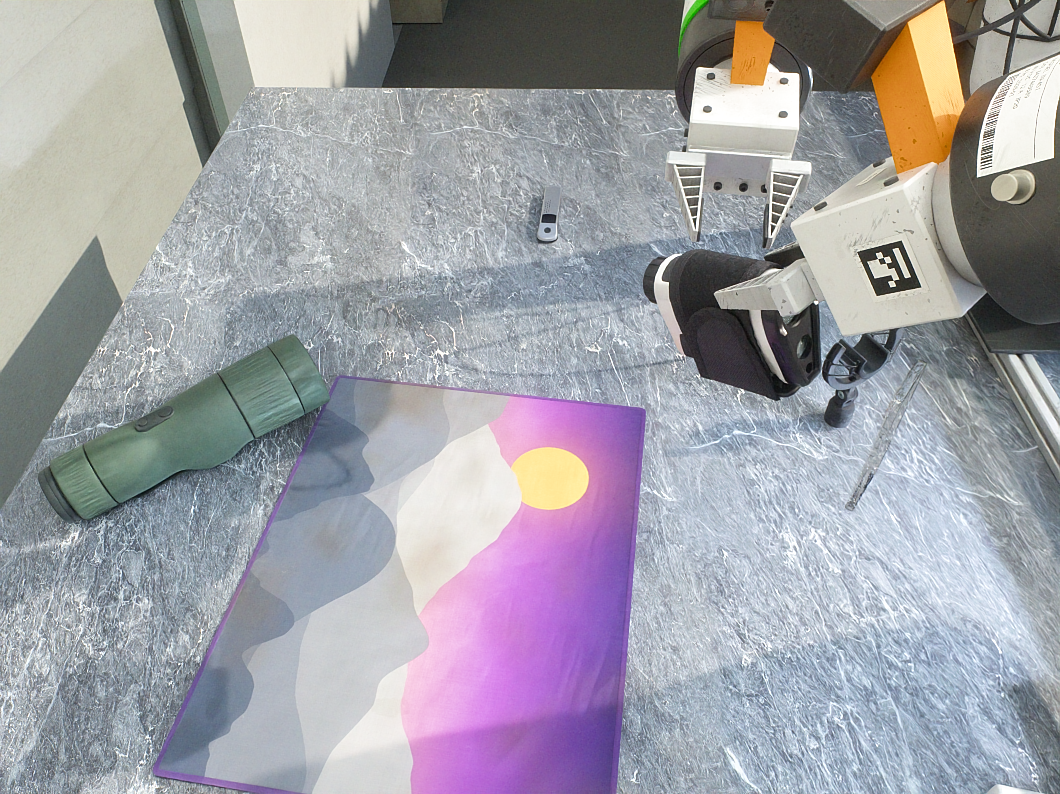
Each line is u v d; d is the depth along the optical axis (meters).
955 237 0.323
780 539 0.787
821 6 0.311
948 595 0.744
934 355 0.975
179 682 0.685
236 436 0.818
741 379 0.496
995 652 0.704
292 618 0.725
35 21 1.397
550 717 0.662
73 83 1.528
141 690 0.680
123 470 0.774
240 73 1.992
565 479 0.837
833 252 0.365
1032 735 0.653
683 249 1.129
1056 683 0.684
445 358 0.971
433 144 1.339
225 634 0.714
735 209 1.201
